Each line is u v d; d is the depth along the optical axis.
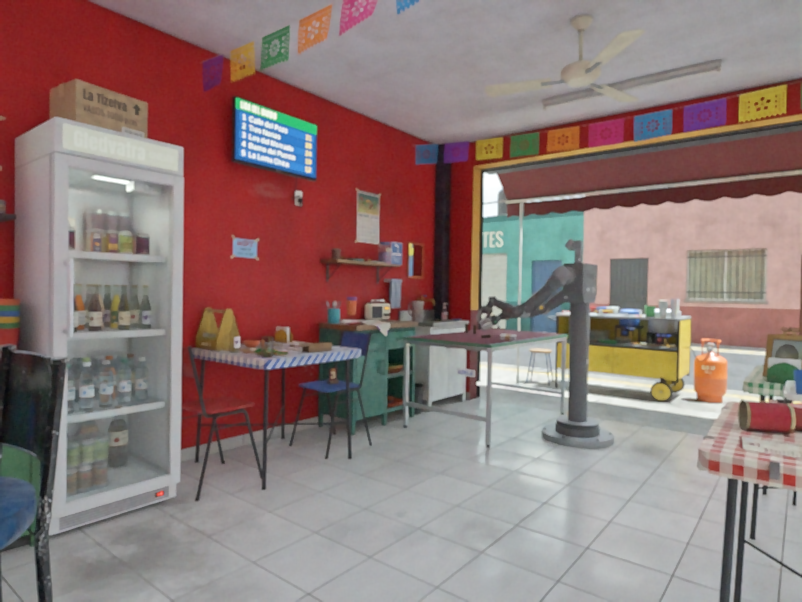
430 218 5.431
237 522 2.473
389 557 2.173
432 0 2.766
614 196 5.653
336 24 3.033
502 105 4.295
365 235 4.636
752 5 2.760
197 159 3.350
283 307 3.928
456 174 5.462
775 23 2.937
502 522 2.523
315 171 3.976
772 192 4.775
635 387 6.290
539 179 5.966
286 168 3.755
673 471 3.302
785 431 1.462
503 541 2.332
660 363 5.476
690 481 3.127
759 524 2.551
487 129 4.933
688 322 5.756
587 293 3.921
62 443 2.246
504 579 2.021
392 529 2.428
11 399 1.107
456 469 3.266
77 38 2.788
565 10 2.840
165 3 2.841
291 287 3.985
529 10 2.847
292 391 4.016
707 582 2.025
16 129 2.583
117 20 2.946
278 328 3.788
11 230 2.576
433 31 3.095
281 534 2.359
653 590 1.964
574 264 3.892
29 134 2.405
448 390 5.052
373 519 2.531
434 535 2.376
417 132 5.064
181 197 2.647
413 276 5.193
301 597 1.880
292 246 3.984
